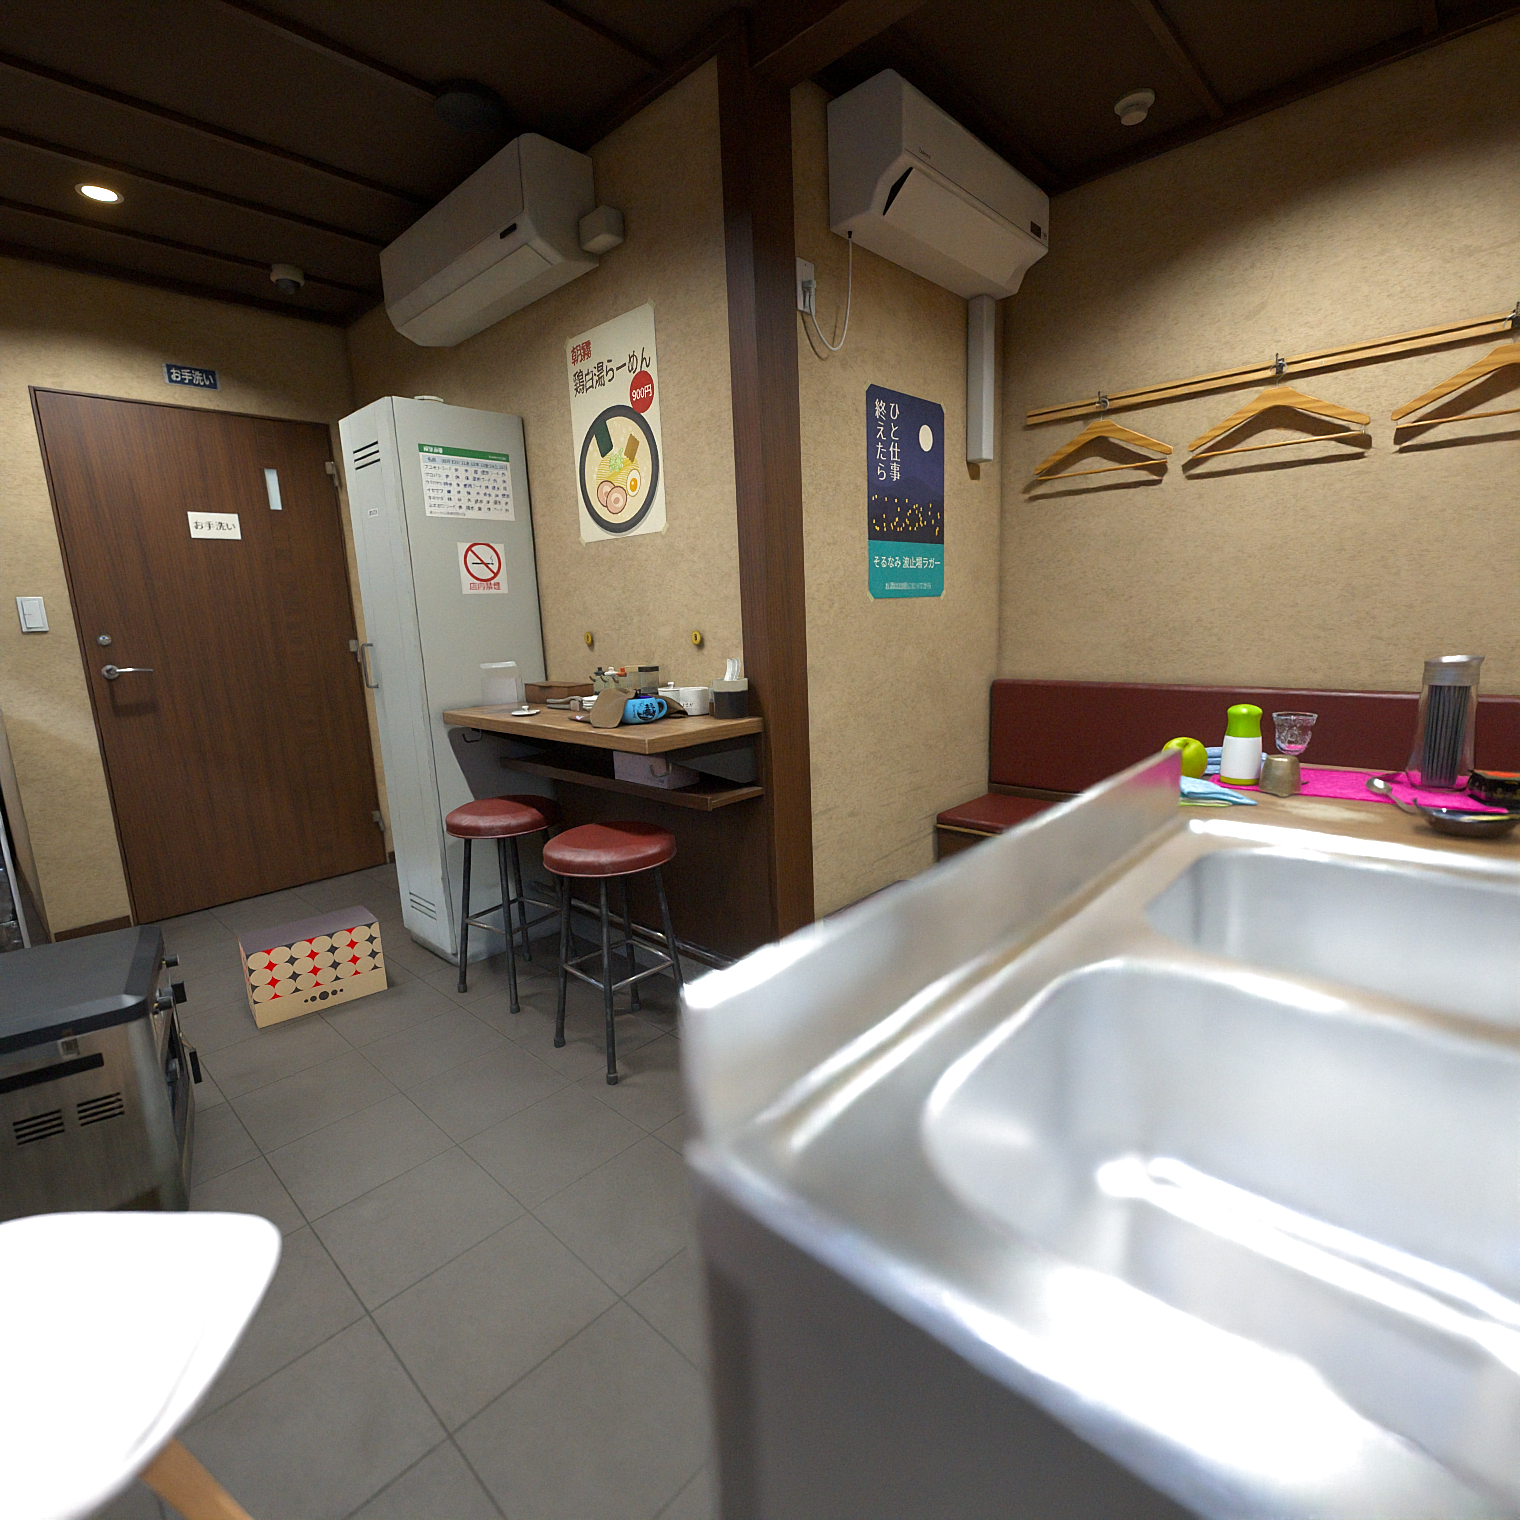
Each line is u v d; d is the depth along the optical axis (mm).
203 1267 872
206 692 3191
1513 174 1846
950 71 1987
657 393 2145
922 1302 336
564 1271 1390
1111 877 823
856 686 2307
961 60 1948
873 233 2060
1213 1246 593
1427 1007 558
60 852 2915
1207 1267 574
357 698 3612
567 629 2628
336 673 3537
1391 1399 476
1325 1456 273
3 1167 1377
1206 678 2460
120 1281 841
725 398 1981
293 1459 1094
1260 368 2227
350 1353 1250
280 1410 1164
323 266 2923
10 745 2789
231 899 3325
